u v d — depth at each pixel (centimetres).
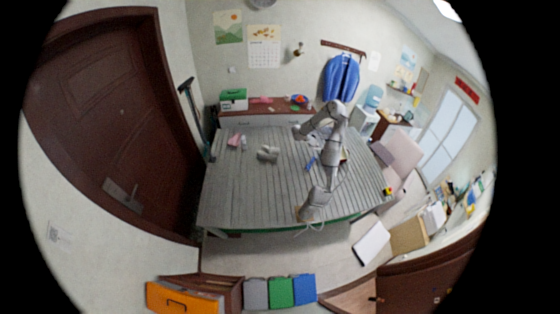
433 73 83.4
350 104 177.1
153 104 92.6
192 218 151.8
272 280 79.0
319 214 81.7
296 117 147.2
